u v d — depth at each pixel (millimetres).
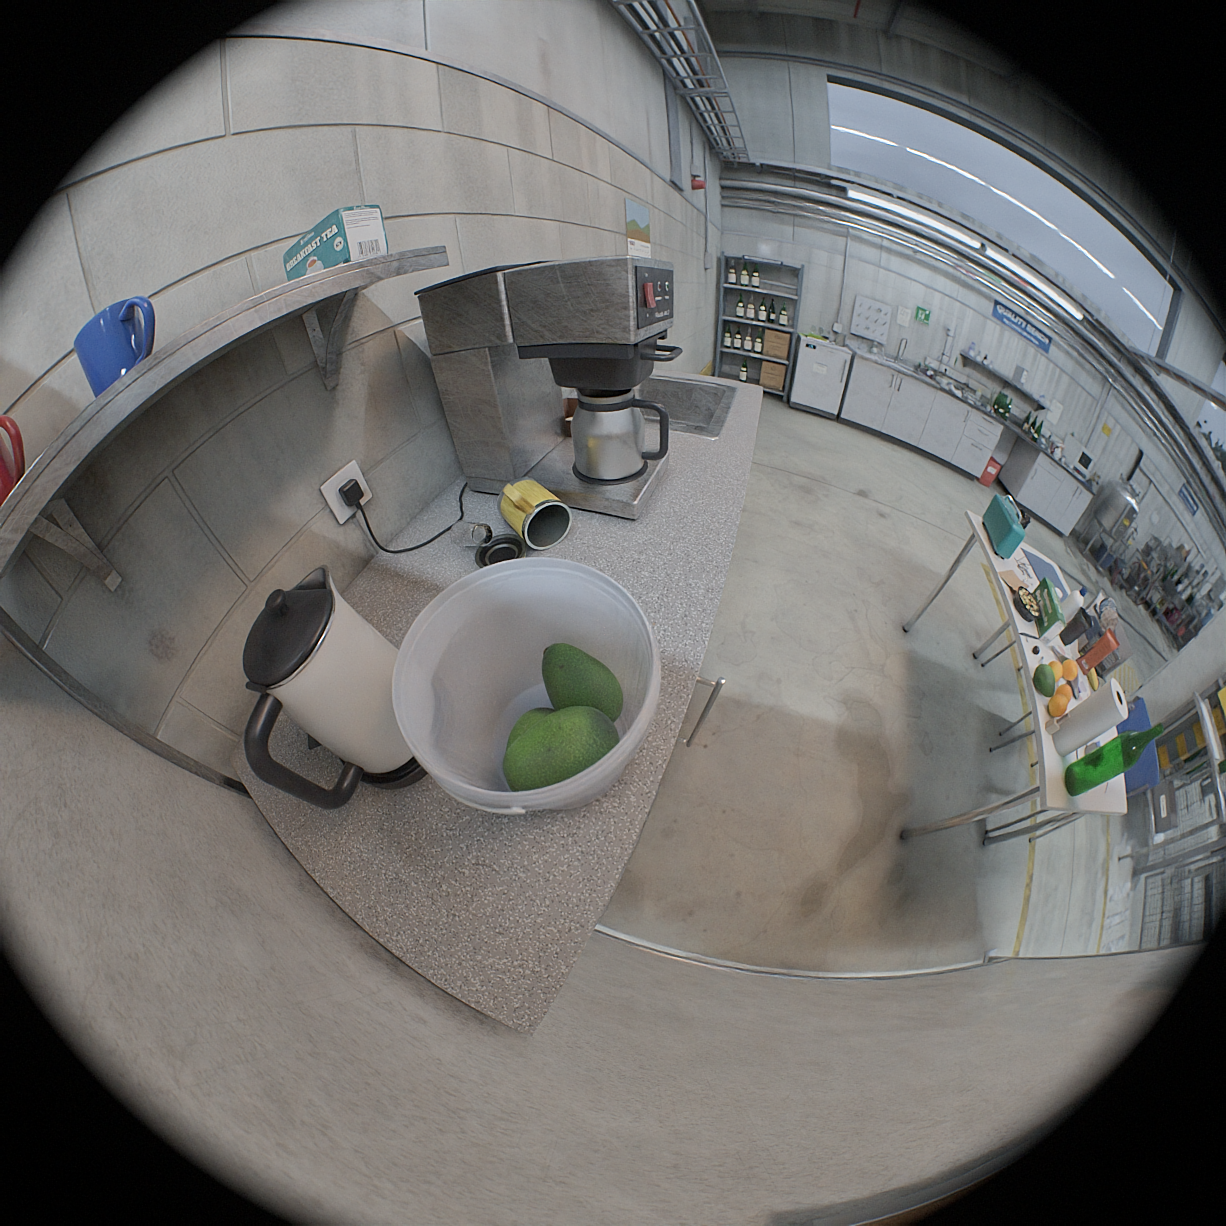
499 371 483
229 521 315
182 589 260
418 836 318
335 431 442
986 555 789
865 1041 158
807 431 2877
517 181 422
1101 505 1264
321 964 149
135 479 149
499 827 329
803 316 2727
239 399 259
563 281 324
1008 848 637
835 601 1604
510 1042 171
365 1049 78
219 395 226
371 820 324
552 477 644
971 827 787
